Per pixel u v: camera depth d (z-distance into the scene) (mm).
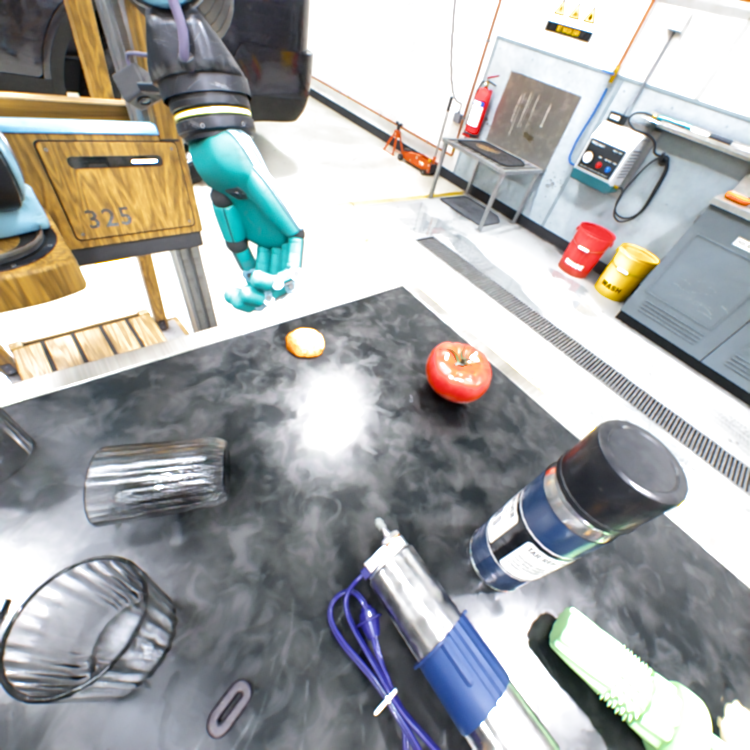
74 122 496
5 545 283
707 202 2461
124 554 297
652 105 2503
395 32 3842
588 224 2901
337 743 251
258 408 425
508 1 2949
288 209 304
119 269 1714
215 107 254
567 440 510
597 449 220
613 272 2720
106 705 238
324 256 2243
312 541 338
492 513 403
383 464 413
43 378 387
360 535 352
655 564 407
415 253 2568
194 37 230
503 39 3069
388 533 331
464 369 478
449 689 250
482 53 3208
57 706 233
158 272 1766
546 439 501
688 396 2126
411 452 433
